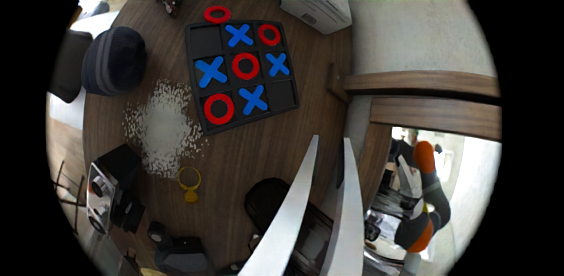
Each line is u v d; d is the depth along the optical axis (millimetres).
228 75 142
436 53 98
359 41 287
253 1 145
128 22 61
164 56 105
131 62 60
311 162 74
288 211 54
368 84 190
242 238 179
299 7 158
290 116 199
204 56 125
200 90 132
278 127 191
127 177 65
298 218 50
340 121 269
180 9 99
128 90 78
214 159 150
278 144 194
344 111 274
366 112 258
